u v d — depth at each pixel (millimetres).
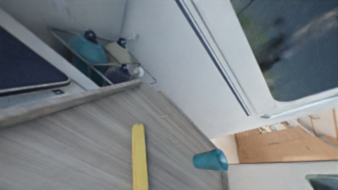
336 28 410
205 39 605
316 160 1023
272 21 459
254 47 544
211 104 916
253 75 636
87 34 463
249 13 467
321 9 393
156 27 644
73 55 511
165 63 789
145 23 648
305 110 697
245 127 972
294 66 537
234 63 629
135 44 762
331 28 414
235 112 892
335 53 456
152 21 629
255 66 599
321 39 443
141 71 505
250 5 450
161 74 869
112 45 632
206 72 736
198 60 698
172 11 567
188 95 929
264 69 596
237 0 454
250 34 515
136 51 798
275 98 686
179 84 879
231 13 486
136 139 176
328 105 632
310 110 684
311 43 461
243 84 697
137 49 784
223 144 2582
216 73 718
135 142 178
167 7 562
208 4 494
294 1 403
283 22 449
